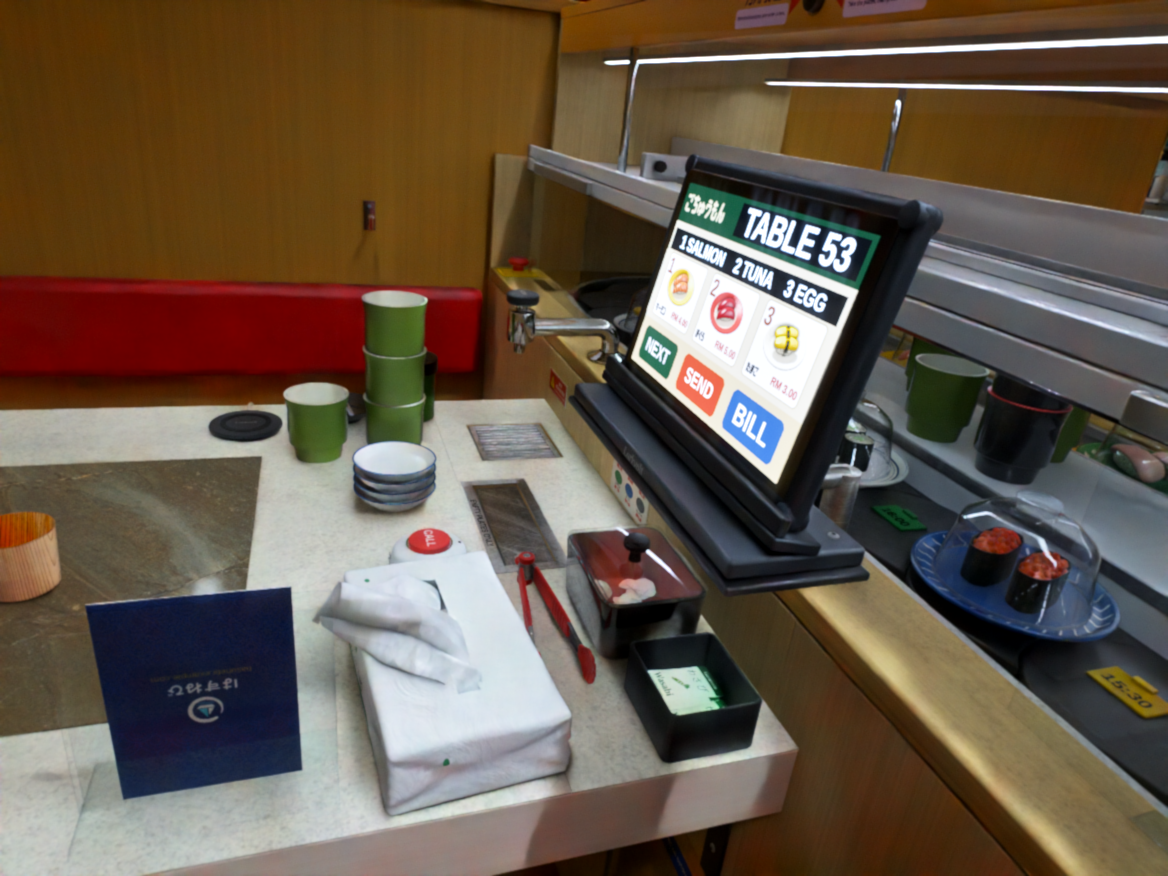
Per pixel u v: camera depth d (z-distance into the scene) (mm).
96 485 836
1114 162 1971
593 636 665
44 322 1329
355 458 843
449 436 1052
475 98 1448
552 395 1174
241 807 492
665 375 549
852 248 392
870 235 383
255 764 501
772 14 777
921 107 1740
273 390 1550
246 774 502
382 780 495
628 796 548
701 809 579
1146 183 2031
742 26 831
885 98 1704
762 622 629
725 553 405
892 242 369
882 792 499
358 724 565
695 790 568
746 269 477
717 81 1545
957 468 776
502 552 802
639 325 603
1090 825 400
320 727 559
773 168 1222
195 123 1327
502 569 767
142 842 464
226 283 1405
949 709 471
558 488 942
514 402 1193
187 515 799
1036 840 391
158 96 1296
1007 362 468
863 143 1732
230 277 1442
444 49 1399
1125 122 1931
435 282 1563
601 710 603
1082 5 467
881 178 991
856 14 658
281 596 455
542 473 975
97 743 527
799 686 583
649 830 570
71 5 1214
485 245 1564
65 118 1269
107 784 498
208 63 1299
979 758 436
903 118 1737
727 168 522
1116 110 1908
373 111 1404
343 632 560
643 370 585
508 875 1230
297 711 494
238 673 469
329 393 966
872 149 1745
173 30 1266
